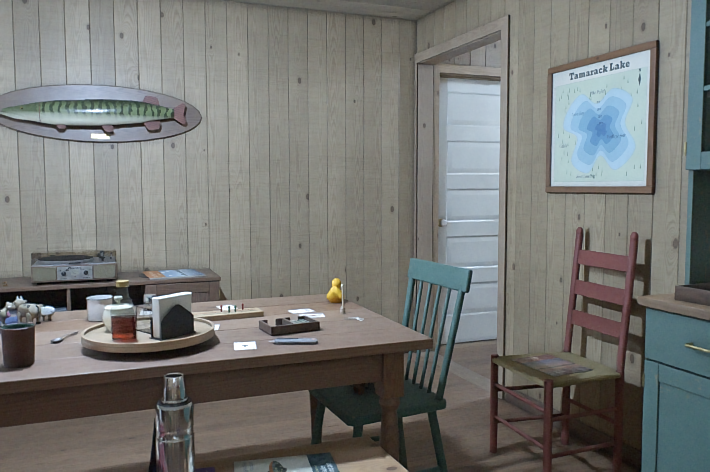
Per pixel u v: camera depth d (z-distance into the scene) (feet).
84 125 12.254
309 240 14.396
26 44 12.081
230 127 13.579
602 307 9.657
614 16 9.258
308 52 14.089
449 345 7.587
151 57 12.909
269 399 12.115
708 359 6.166
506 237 11.878
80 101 12.107
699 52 6.723
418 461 9.363
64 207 12.509
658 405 6.765
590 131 9.738
